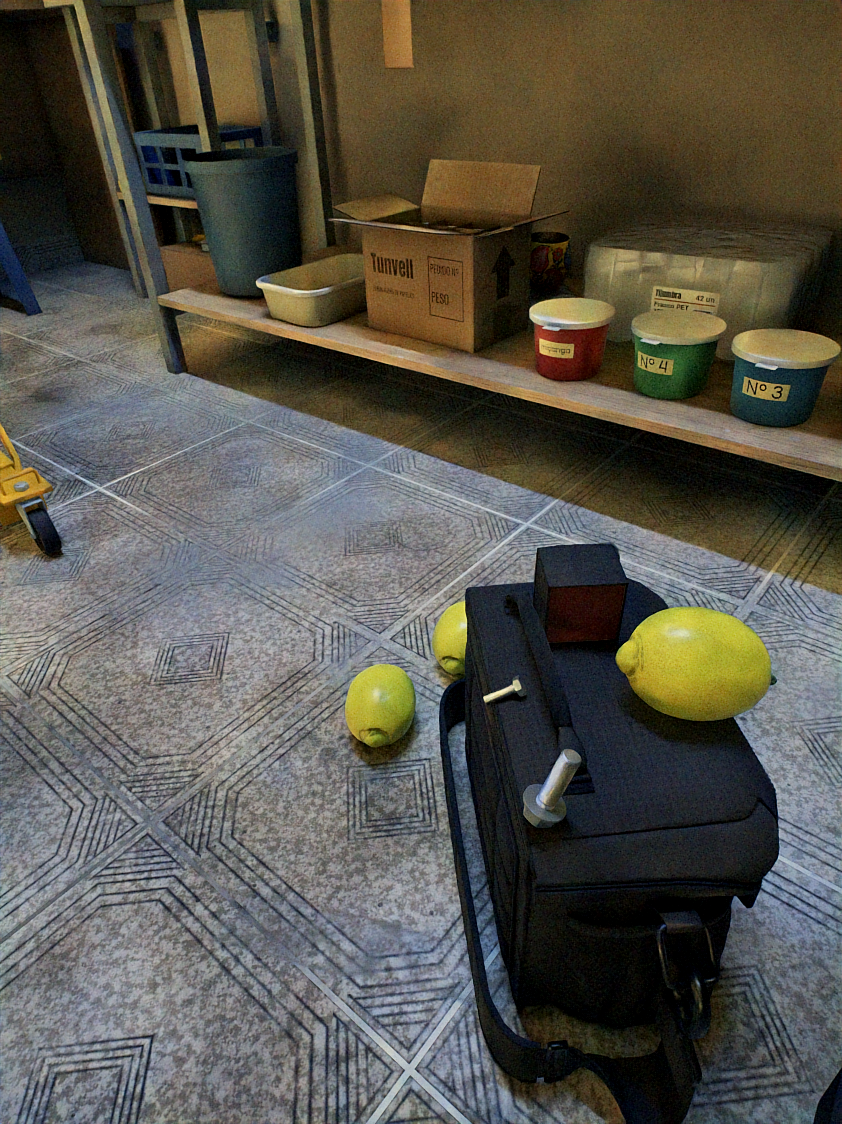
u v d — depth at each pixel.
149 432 1.452
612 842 0.432
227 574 1.041
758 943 0.587
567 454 1.288
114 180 2.077
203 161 1.534
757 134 1.252
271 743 0.782
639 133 1.372
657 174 1.386
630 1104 0.500
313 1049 0.540
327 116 1.818
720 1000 0.554
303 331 1.351
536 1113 0.501
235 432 1.432
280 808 0.714
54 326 2.077
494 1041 0.512
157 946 0.609
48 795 0.740
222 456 1.349
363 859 0.665
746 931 0.595
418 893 0.635
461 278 1.155
